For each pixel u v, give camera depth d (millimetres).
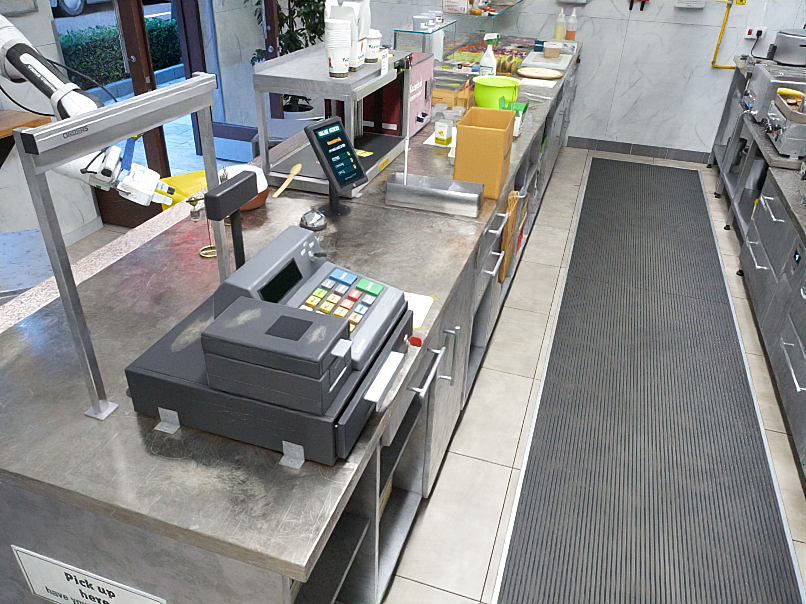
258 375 1016
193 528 950
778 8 4730
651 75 5218
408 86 2463
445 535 2028
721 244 4010
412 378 1456
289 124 4043
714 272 3674
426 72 2744
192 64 4799
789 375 2448
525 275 3566
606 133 5553
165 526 966
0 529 1159
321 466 1066
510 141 2218
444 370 1859
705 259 3817
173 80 7495
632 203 4574
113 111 1013
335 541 1408
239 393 1051
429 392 1792
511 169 2410
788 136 3274
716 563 1973
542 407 2589
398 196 2040
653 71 5199
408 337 1315
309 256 1292
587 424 2509
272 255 1218
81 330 1067
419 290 1590
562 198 4608
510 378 2746
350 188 1908
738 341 3055
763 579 1929
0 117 3026
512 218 2490
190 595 1053
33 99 3291
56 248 982
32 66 1422
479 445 2385
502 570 1924
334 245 1795
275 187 2169
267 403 1042
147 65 3348
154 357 1140
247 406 1054
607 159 5439
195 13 4533
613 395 2668
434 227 1924
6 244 1908
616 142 5556
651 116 5371
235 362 1018
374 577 1574
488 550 1984
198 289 1559
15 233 1975
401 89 2528
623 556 1982
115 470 1044
